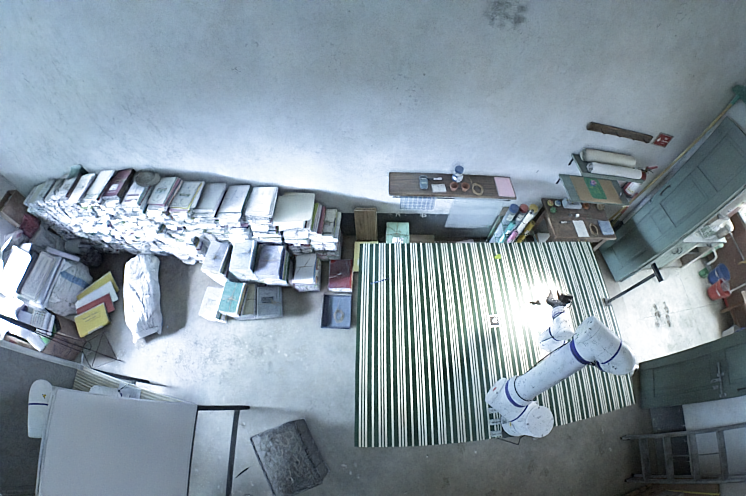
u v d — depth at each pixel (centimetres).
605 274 283.4
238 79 144.4
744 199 183.6
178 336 232.9
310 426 202.1
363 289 179.1
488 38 127.7
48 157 165.4
